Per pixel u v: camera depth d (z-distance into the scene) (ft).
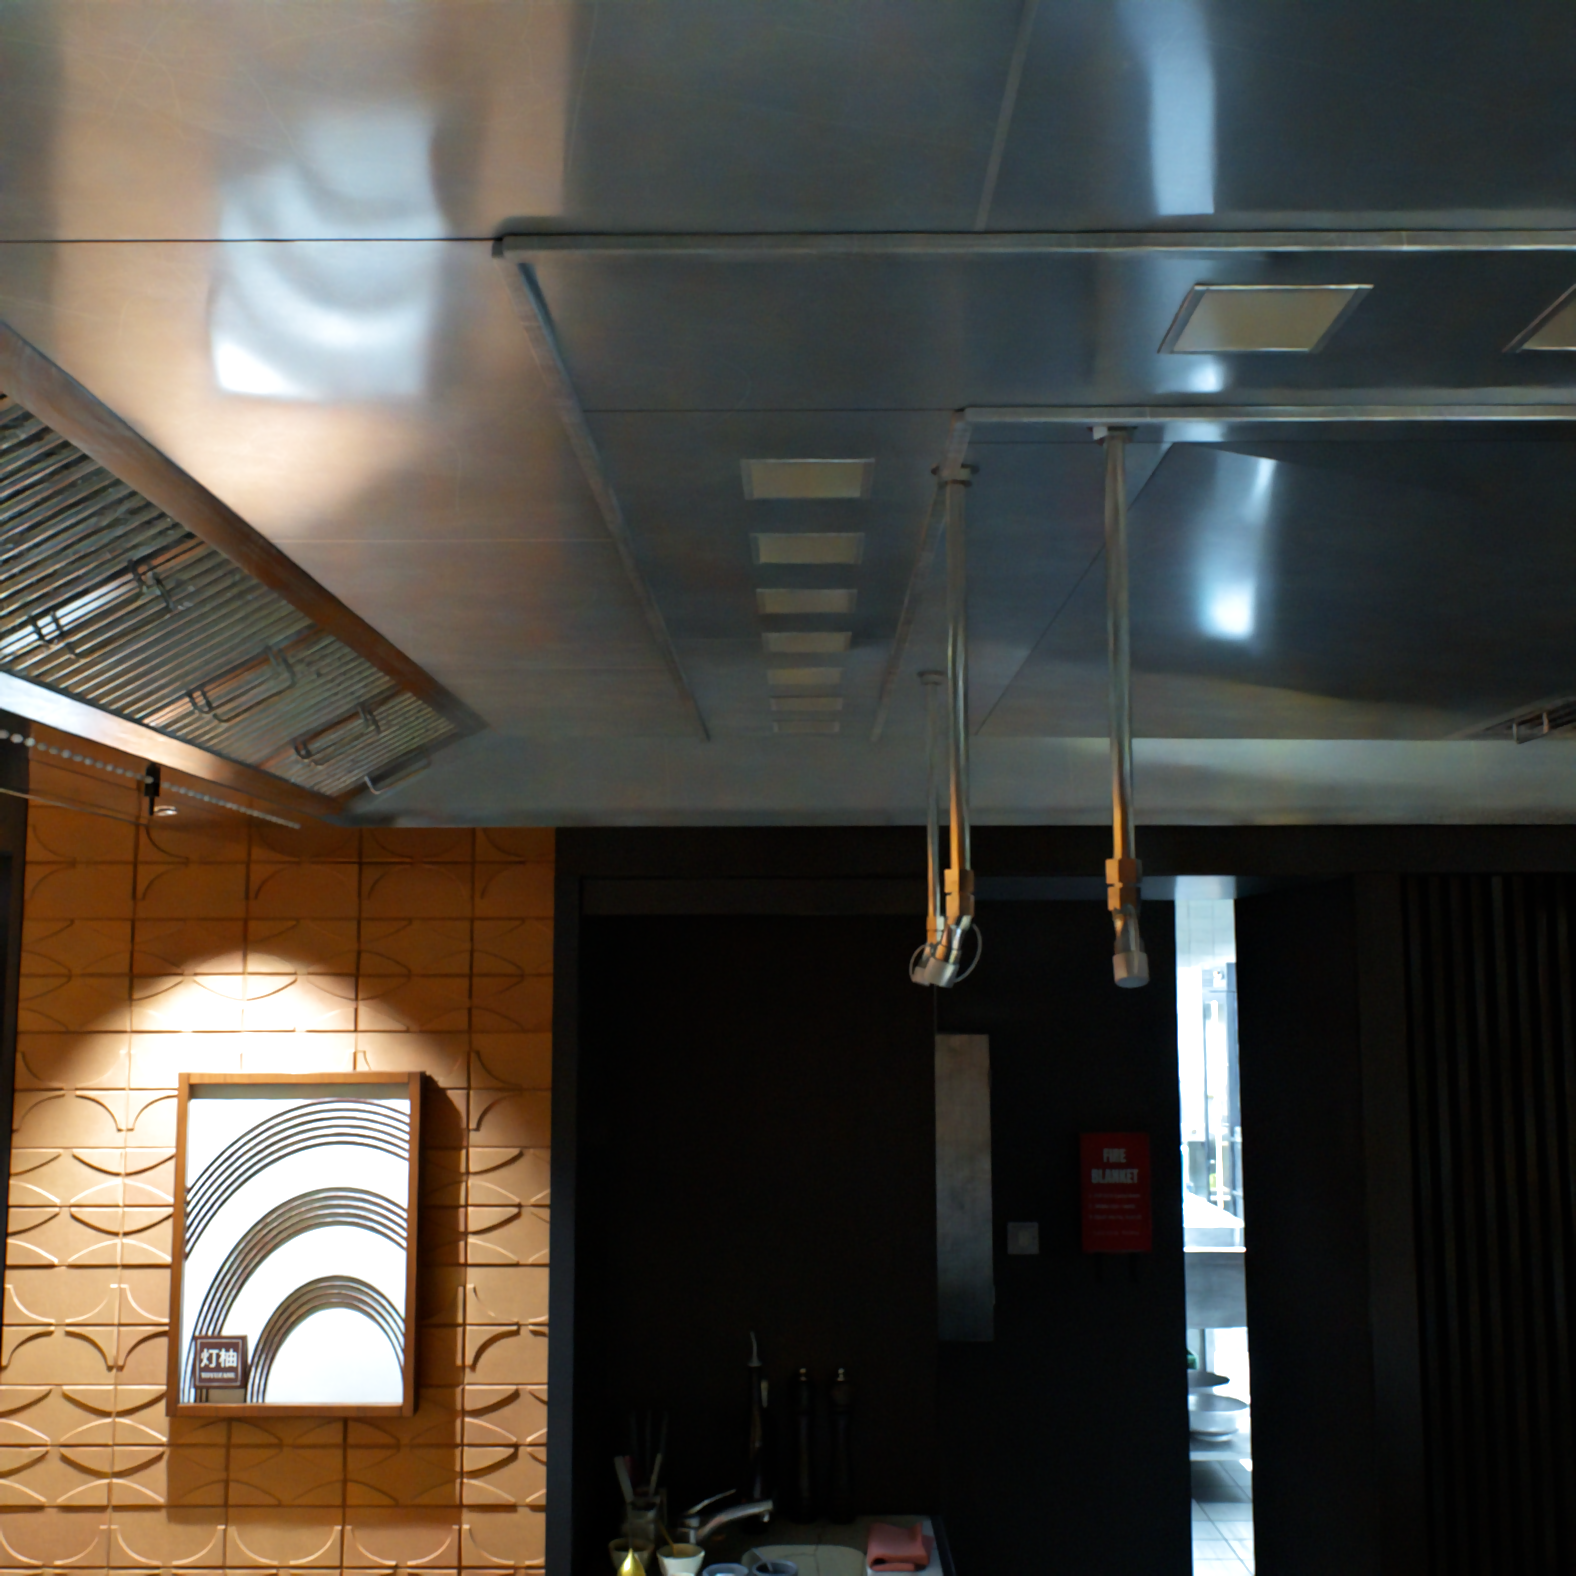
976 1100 14.718
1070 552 5.647
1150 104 2.772
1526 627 6.281
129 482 4.618
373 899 9.776
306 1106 9.546
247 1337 9.406
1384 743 9.781
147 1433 9.436
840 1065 11.195
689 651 7.309
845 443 4.505
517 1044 9.679
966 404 4.204
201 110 2.785
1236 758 9.776
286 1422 9.451
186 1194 9.464
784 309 3.610
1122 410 4.212
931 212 3.158
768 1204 11.097
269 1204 9.486
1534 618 6.137
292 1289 9.434
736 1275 11.047
